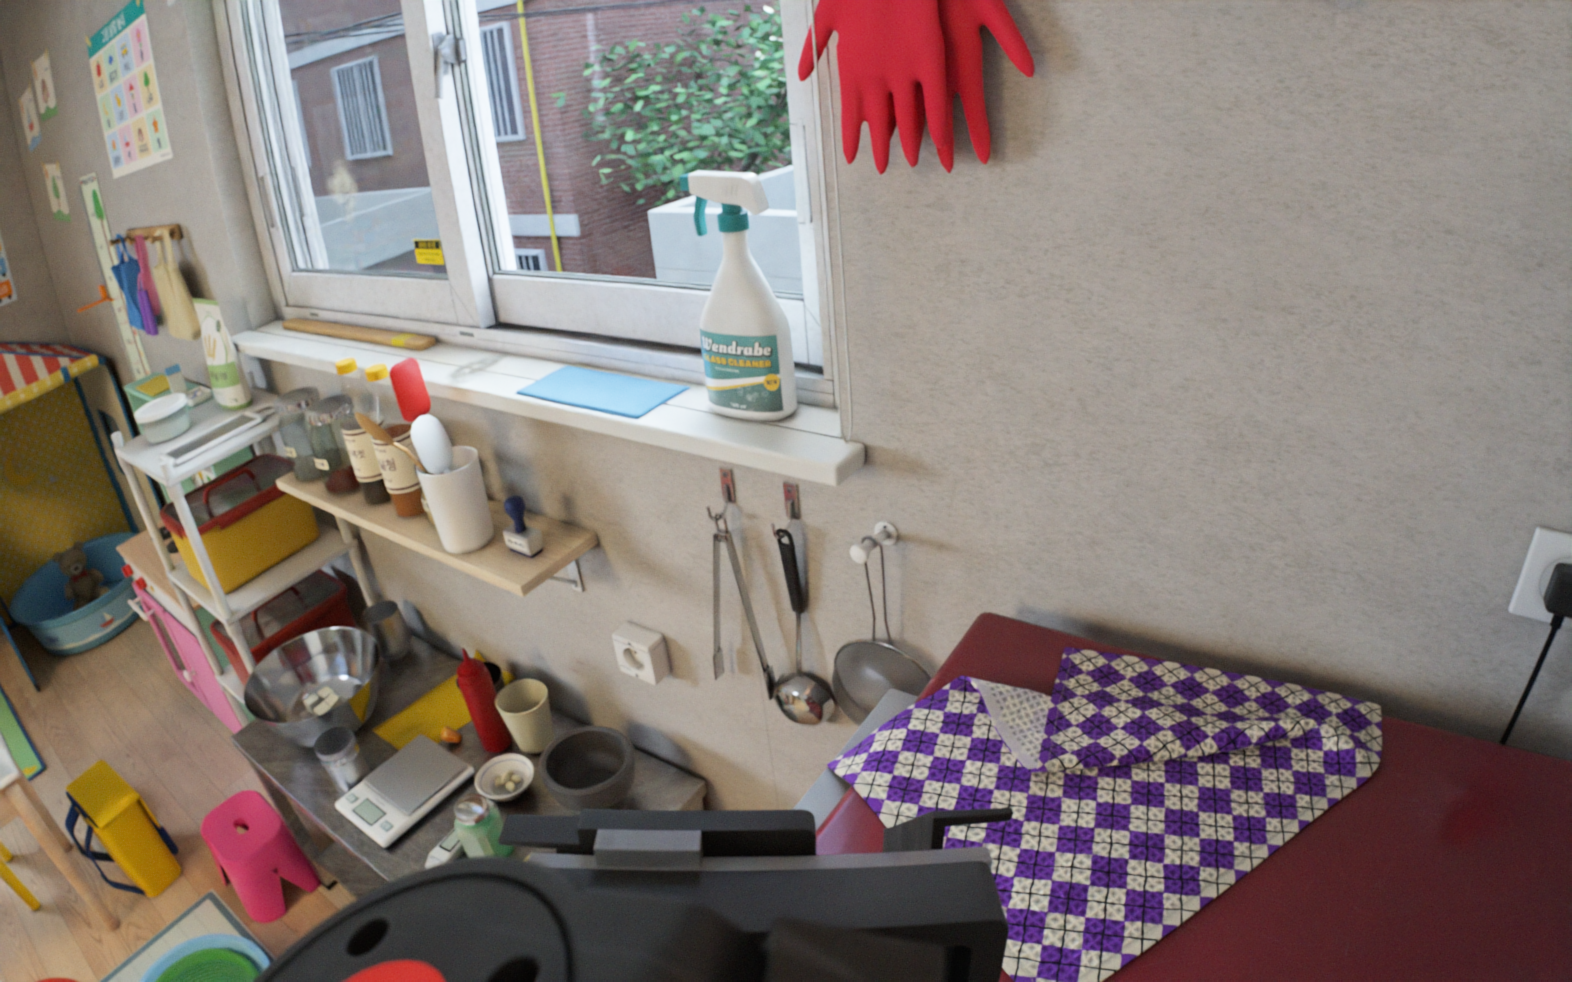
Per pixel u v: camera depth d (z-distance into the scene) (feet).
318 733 4.606
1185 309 2.248
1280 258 2.043
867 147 2.533
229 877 5.296
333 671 5.279
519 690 4.820
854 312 2.828
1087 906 1.821
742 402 3.229
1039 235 2.381
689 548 3.797
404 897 0.313
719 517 3.485
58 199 7.240
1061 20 2.061
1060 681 2.488
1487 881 1.651
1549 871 1.618
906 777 2.230
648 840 0.596
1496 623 2.076
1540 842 1.699
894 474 3.036
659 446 3.609
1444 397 1.939
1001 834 2.035
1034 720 2.353
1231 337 2.210
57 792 6.315
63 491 9.187
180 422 4.971
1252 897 1.776
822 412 3.279
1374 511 2.176
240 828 6.104
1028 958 1.726
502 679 4.946
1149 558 2.645
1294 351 2.127
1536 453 1.841
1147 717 2.269
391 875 4.002
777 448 3.046
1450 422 1.955
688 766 4.641
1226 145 1.990
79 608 8.709
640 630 4.219
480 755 4.768
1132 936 1.733
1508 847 1.716
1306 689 2.336
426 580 5.387
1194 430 2.386
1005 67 2.203
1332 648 2.415
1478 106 1.591
